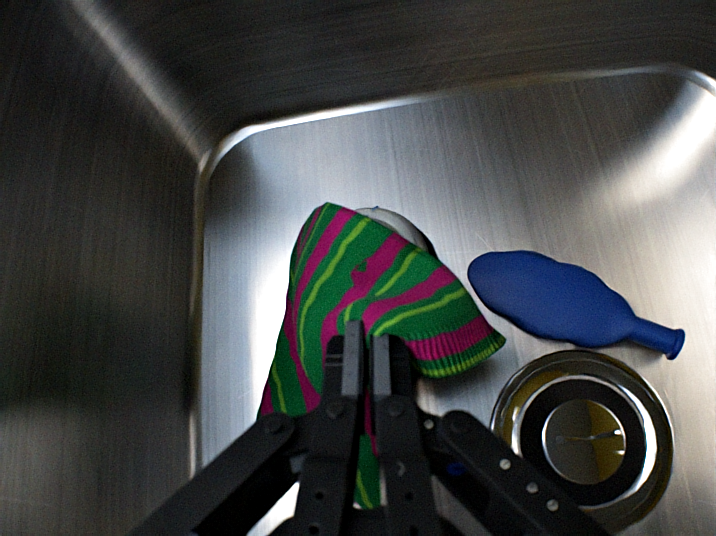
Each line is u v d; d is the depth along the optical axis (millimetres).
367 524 118
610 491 221
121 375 213
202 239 301
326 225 205
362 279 197
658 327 227
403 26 261
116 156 233
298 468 146
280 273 285
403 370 164
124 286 226
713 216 255
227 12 244
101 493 187
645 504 215
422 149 297
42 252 178
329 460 128
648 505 215
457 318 183
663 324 242
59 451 170
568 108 291
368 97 310
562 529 112
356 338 172
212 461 133
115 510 193
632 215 263
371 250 196
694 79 284
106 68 229
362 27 260
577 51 282
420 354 174
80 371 188
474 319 189
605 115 286
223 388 268
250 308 281
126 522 198
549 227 269
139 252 242
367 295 198
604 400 235
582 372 240
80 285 196
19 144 172
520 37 271
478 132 295
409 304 180
